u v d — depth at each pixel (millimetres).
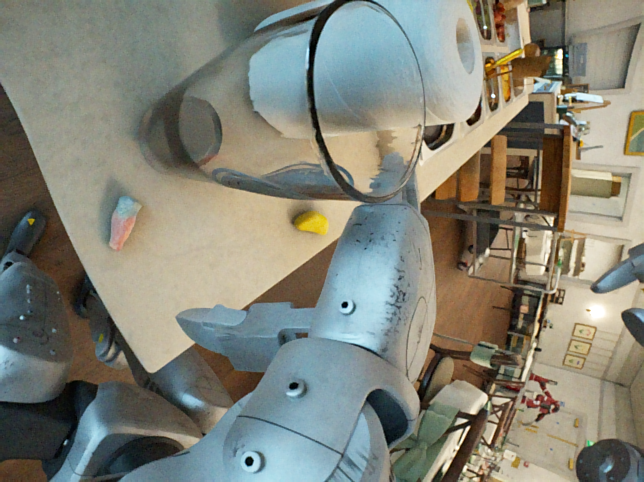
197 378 402
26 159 647
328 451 76
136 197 204
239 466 76
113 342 542
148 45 188
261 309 161
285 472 71
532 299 6872
